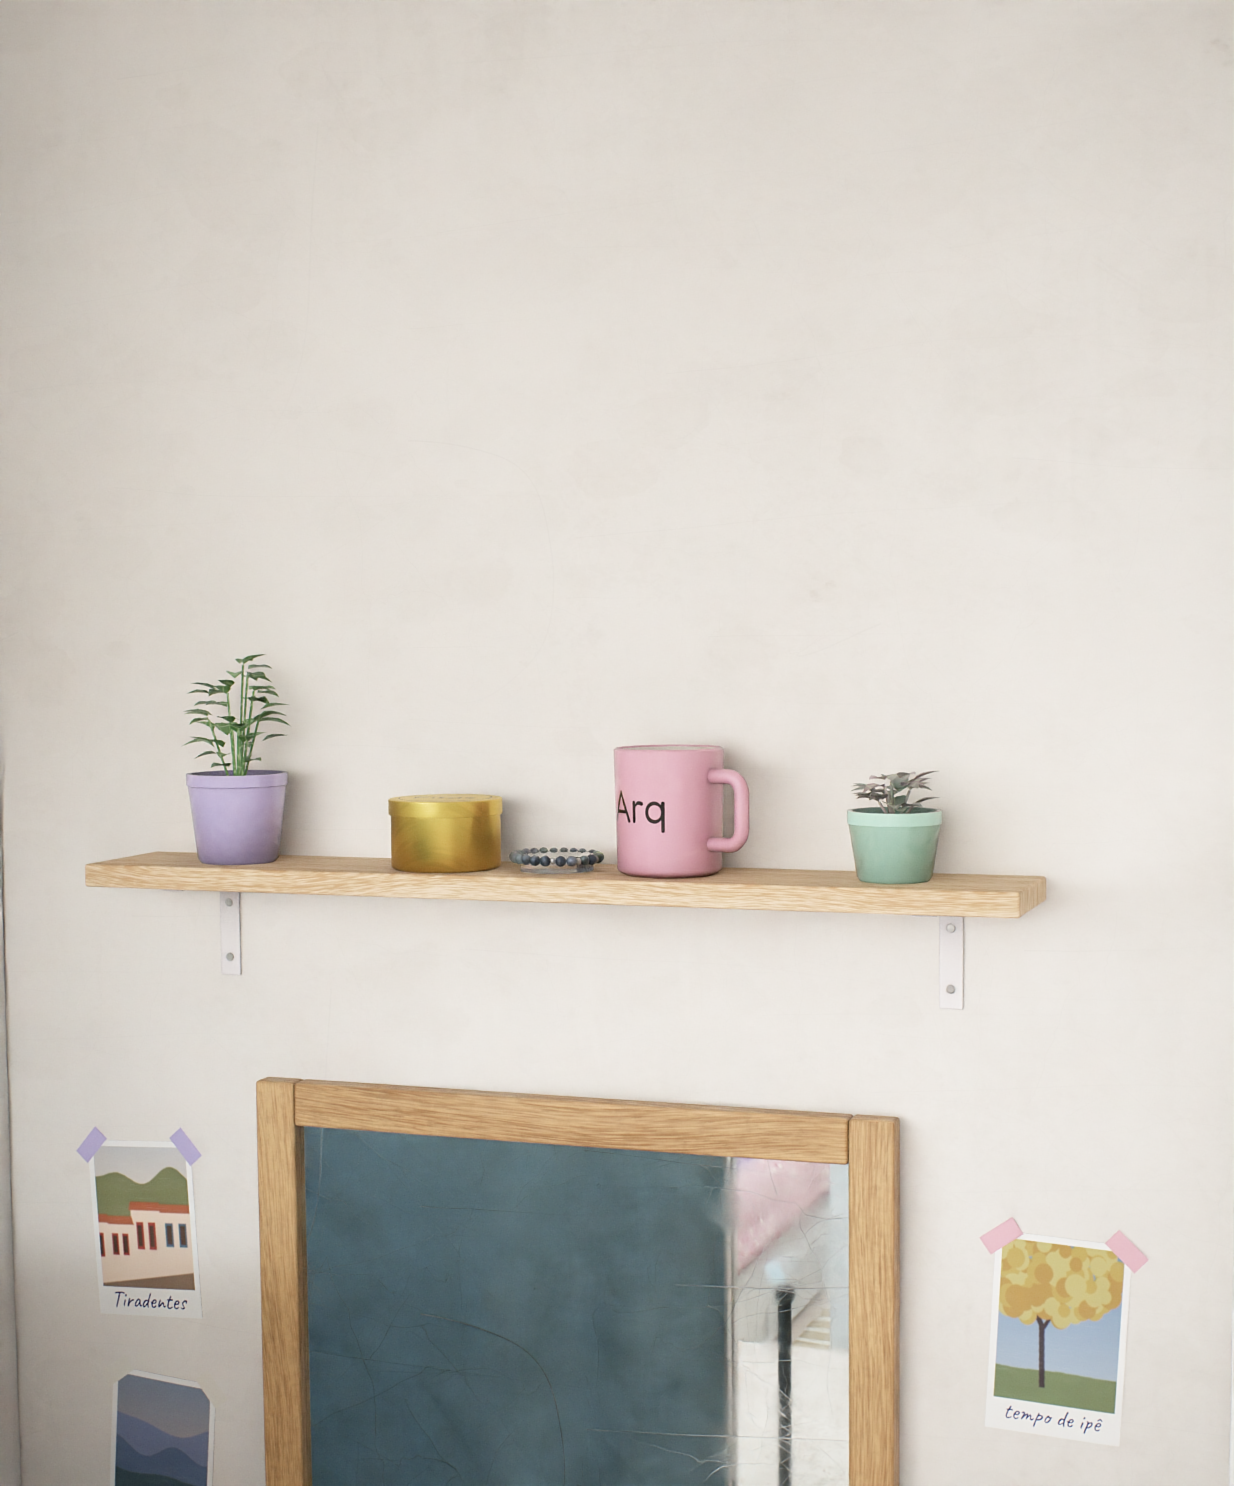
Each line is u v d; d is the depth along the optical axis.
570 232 1.798
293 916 1.914
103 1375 2.003
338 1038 1.907
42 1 1.944
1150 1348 1.698
